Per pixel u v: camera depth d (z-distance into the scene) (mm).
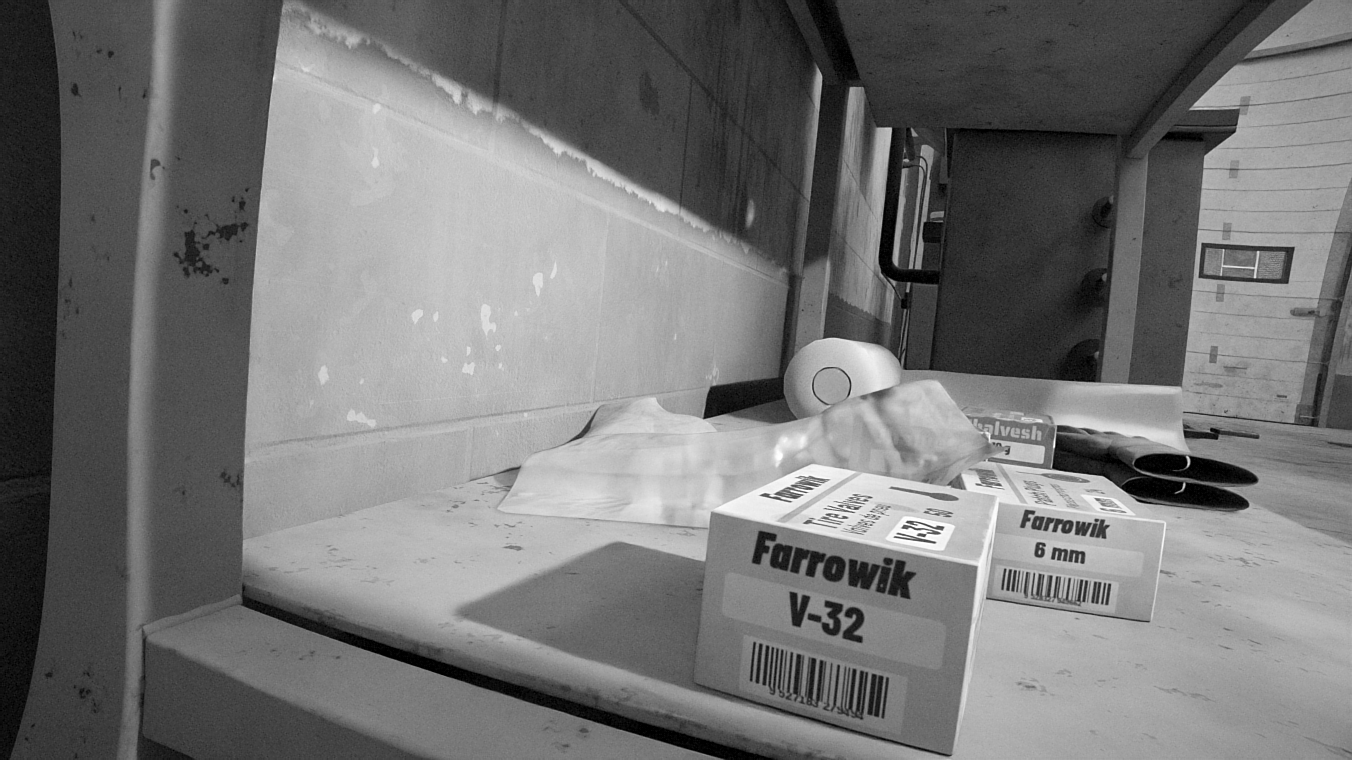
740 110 1105
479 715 225
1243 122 5641
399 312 473
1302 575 443
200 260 257
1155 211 1506
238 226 271
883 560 218
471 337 547
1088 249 1559
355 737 212
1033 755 212
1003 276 1623
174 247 247
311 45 383
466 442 555
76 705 255
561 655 259
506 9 541
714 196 1036
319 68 390
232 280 271
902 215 4156
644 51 771
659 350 904
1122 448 710
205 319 262
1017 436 665
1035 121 1293
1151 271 1514
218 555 277
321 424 423
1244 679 278
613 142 728
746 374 1312
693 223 968
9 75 264
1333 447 3634
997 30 941
